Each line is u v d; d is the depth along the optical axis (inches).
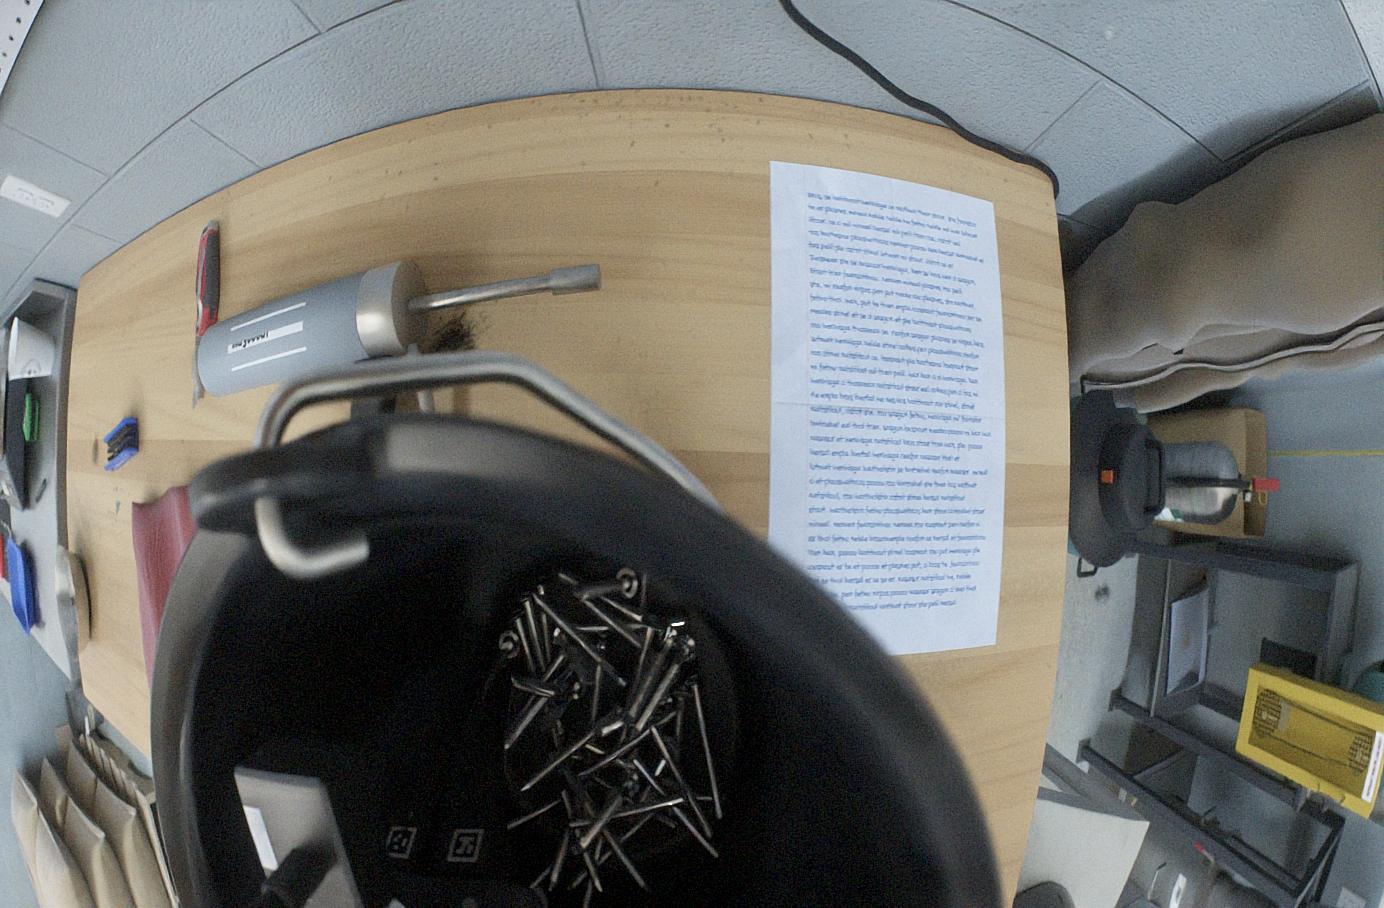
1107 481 32.37
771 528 13.99
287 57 9.57
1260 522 32.06
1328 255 4.91
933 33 10.53
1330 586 16.43
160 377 14.03
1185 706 41.11
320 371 3.41
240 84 9.57
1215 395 40.57
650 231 14.03
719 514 3.38
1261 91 5.73
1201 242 10.16
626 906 12.15
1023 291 14.03
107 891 28.44
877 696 3.49
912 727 3.47
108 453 14.03
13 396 11.80
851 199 13.99
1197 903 25.52
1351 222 3.75
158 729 3.47
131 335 14.03
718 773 13.56
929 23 10.24
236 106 10.35
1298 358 10.24
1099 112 10.78
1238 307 9.34
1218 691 39.08
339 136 14.03
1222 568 32.28
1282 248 6.57
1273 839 22.70
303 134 13.20
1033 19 8.80
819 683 3.66
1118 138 11.41
